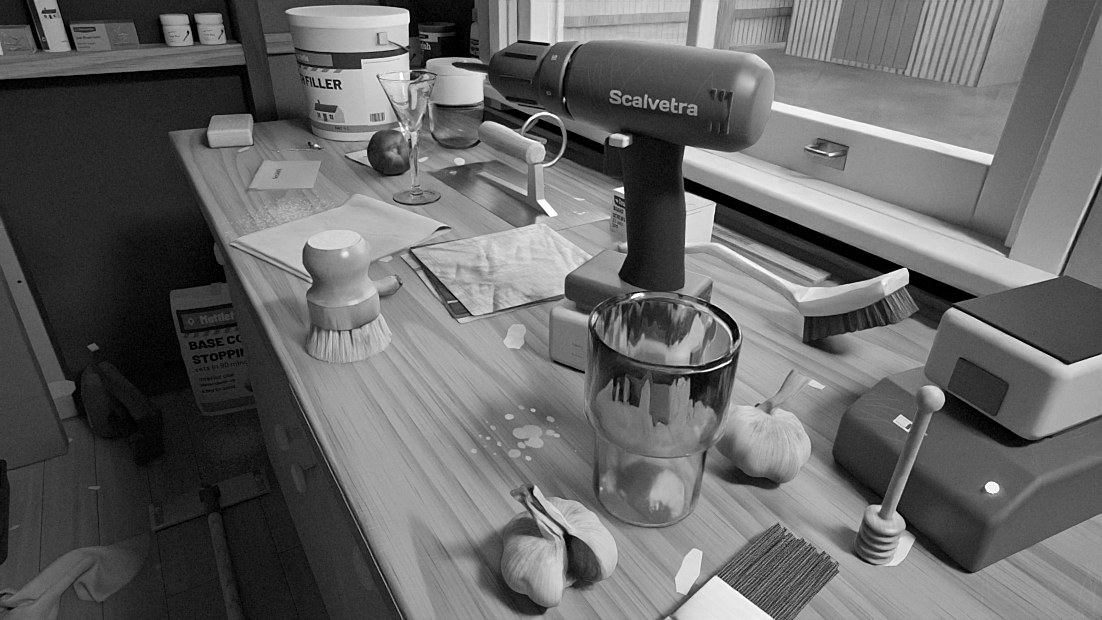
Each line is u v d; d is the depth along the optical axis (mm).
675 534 381
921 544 378
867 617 337
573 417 472
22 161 1513
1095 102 490
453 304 606
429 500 400
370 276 660
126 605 1245
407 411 474
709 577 356
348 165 974
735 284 661
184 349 1637
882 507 356
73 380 1755
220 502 1458
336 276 498
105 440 1643
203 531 1401
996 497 348
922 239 593
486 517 389
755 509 399
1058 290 403
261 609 1243
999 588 354
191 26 1573
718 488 414
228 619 1193
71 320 1700
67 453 1600
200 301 1606
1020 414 355
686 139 413
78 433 1664
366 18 996
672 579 354
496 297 617
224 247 718
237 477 1526
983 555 352
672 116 403
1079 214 515
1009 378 356
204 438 1657
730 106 382
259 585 1288
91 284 1690
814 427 468
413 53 1630
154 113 1607
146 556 1339
